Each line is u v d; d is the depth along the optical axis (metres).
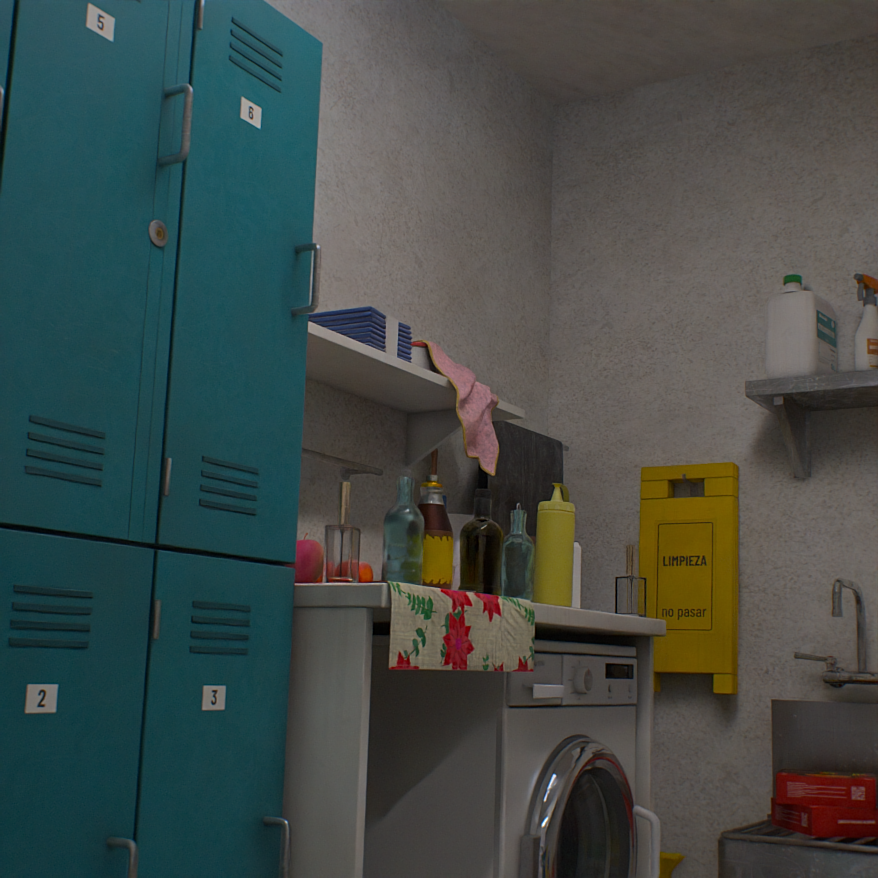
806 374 3.100
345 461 2.650
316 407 2.718
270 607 1.835
